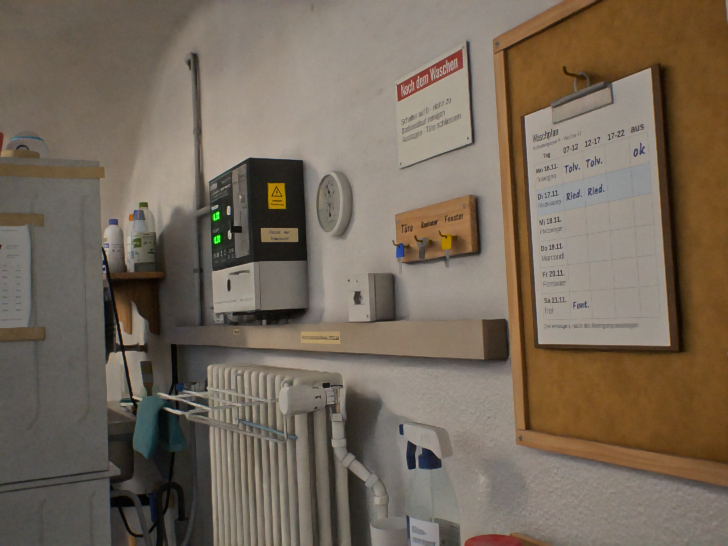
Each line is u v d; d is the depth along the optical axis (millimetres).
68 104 2933
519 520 1093
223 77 2231
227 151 2213
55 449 2068
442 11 1234
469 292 1188
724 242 776
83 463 2097
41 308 2075
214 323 2177
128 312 3449
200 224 2470
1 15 2380
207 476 2456
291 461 1455
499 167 1116
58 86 2835
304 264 1716
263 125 1950
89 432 2110
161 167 2909
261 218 1678
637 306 862
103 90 2904
